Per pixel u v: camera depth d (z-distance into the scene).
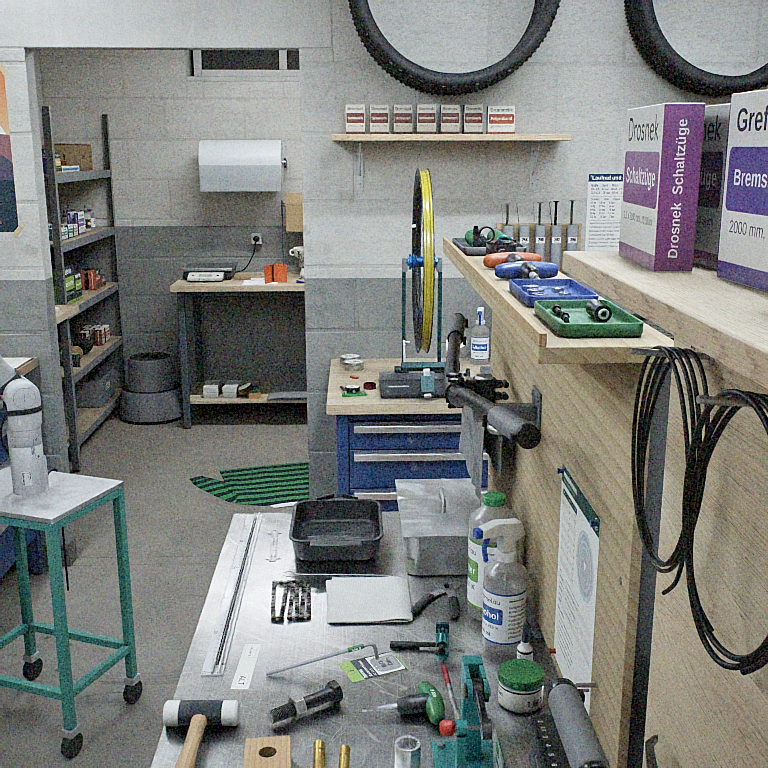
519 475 1.695
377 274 3.711
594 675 1.170
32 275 3.666
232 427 5.939
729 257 0.682
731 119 0.674
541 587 1.502
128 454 5.417
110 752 2.746
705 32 3.533
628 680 1.046
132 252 6.224
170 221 6.183
